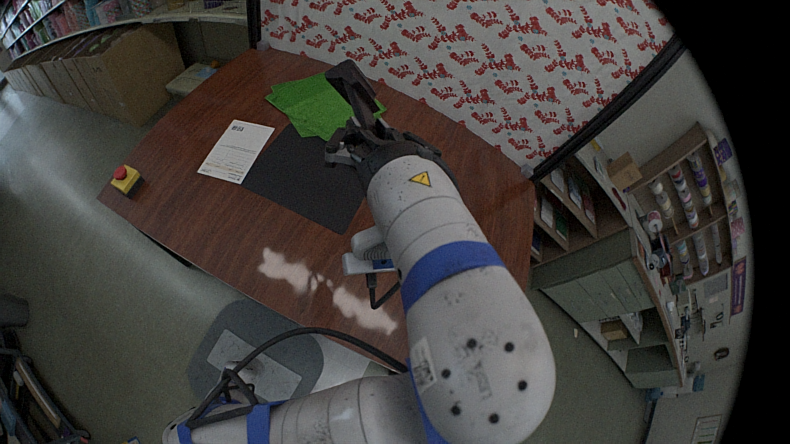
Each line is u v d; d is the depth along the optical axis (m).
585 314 1.283
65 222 1.234
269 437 0.163
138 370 1.119
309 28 0.673
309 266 0.598
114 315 1.166
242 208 0.613
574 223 1.217
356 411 0.137
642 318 1.096
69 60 0.775
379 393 0.147
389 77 0.766
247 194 0.624
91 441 0.935
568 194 0.999
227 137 0.662
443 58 0.597
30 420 0.724
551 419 1.312
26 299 1.045
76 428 0.931
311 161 0.668
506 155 0.799
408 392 0.161
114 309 1.174
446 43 0.541
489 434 0.080
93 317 1.138
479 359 0.093
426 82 0.716
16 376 0.741
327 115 0.710
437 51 0.584
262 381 0.924
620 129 0.628
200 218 0.595
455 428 0.090
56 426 0.775
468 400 0.088
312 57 0.802
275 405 0.193
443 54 0.583
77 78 0.999
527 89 0.522
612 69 0.238
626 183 0.683
